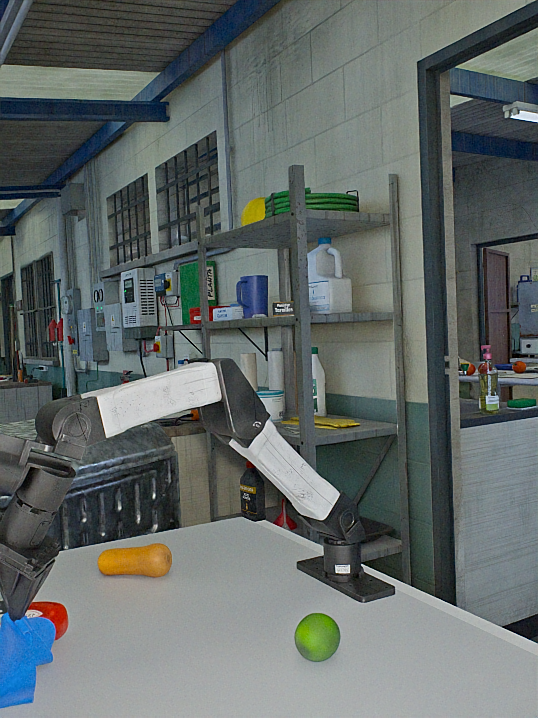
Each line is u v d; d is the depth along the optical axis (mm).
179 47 3390
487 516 2580
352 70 2456
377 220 2244
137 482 2096
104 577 1226
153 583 1185
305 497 1079
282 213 2158
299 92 2753
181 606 1080
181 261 3769
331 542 1145
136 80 3770
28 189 5730
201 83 3507
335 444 2689
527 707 758
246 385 985
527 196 6783
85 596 1140
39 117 3527
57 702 811
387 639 936
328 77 2581
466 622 978
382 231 2370
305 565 1211
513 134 6135
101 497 1980
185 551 1351
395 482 2394
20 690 830
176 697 811
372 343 2455
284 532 1459
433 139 2174
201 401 962
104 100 3695
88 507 1932
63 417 840
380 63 2326
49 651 900
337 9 2509
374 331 2441
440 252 2198
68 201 5379
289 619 1014
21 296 7794
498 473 2606
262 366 3147
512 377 4191
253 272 3165
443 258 2195
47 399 6400
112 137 4504
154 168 4124
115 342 4595
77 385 5948
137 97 4003
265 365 3123
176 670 876
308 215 2109
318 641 851
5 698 815
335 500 1105
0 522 859
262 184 3046
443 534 2228
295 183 2078
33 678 848
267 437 1026
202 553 1335
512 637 932
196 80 3555
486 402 2633
